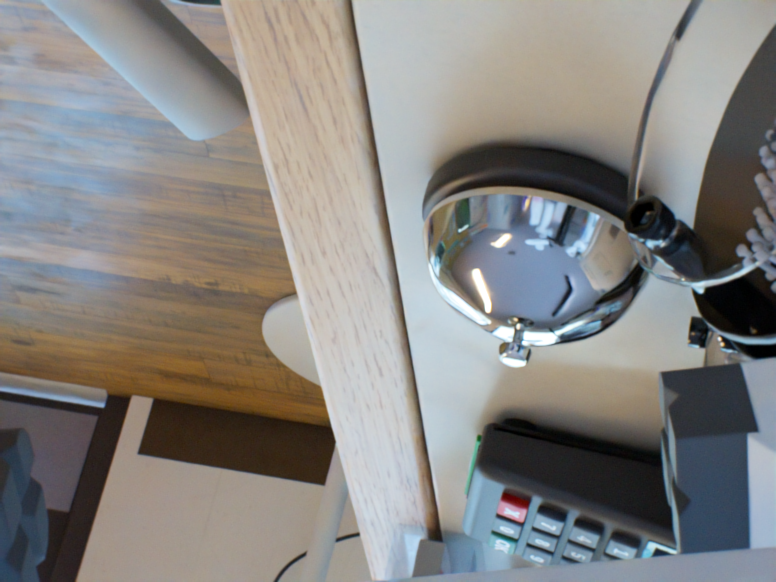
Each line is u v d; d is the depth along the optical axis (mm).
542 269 687
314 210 768
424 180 732
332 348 871
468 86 673
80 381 3328
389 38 659
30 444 254
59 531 3272
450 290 711
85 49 2433
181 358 3161
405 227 766
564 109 673
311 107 705
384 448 954
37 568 3245
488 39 647
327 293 826
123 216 2788
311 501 3215
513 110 680
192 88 996
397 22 650
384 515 1029
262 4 656
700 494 236
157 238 2824
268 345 3016
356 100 696
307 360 3003
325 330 857
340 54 672
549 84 662
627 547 879
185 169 2636
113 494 3251
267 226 2724
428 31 651
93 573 3190
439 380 877
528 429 892
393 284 811
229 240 2783
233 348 3088
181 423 3296
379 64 673
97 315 3089
